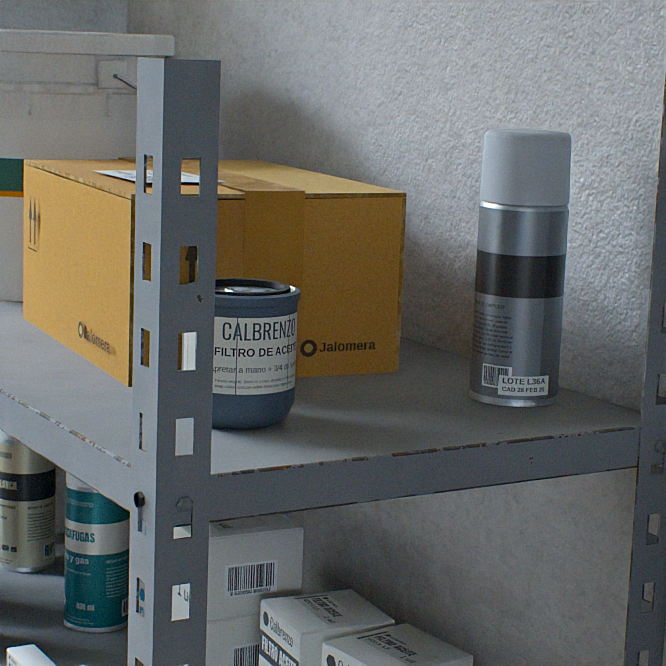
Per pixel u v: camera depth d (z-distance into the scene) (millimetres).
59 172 1349
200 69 928
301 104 1617
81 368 1267
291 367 1096
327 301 1261
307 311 1255
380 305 1282
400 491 1050
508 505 1365
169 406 953
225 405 1077
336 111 1562
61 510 2020
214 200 946
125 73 1542
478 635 1412
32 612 1659
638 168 1205
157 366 946
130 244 1189
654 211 1193
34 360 1290
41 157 1532
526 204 1165
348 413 1149
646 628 1178
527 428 1125
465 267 1397
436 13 1412
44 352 1323
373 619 1370
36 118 1524
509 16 1326
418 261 1458
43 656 1475
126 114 1567
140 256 957
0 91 1517
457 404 1191
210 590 1433
